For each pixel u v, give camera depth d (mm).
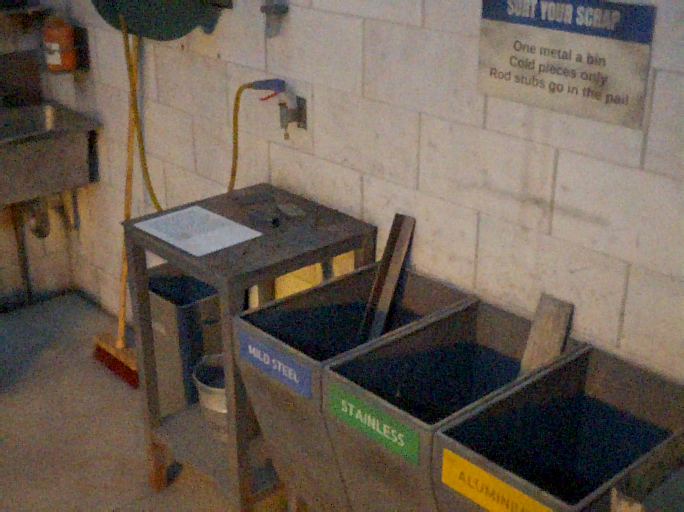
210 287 3219
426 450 1802
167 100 3164
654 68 1802
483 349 2331
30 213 3768
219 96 2926
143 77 3241
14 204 3836
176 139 3189
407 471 1879
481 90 2128
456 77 2179
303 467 2308
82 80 3588
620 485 1385
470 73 2145
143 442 3130
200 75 2974
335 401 1981
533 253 2149
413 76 2281
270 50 2673
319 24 2486
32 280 4050
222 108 2932
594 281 2043
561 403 2068
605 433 2113
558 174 2037
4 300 3993
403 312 2521
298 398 2098
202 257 2338
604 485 1617
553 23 1937
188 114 3089
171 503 2838
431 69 2231
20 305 4048
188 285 3287
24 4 3574
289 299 2306
